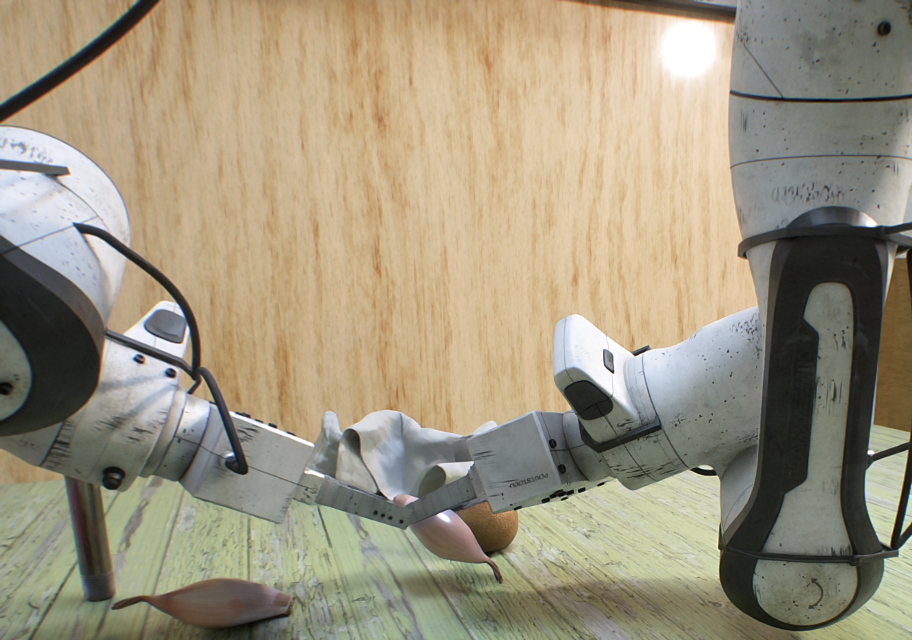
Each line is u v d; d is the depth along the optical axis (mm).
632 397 543
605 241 1215
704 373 529
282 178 1032
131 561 709
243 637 556
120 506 885
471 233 1137
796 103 427
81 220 401
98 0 922
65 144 431
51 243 370
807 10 407
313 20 1008
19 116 917
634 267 1242
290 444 510
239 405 1068
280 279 1055
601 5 1140
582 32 1138
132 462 485
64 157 422
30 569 689
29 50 908
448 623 578
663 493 934
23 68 909
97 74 936
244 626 573
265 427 500
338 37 1023
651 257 1249
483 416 1199
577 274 1209
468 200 1126
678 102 1214
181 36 959
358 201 1072
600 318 1238
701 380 530
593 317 1233
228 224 1019
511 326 1187
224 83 986
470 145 1111
